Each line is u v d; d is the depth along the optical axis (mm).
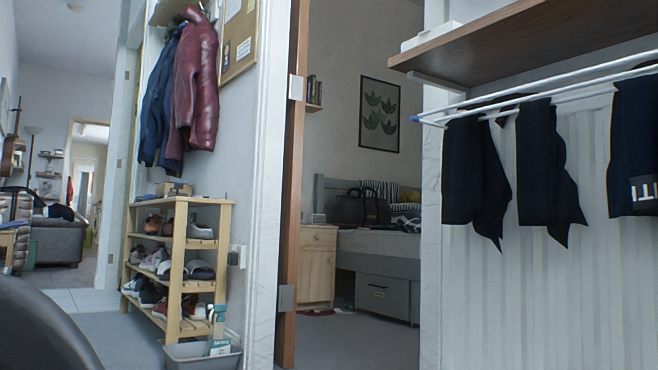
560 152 561
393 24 4026
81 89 6579
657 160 469
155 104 2433
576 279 578
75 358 104
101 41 5357
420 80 794
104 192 3513
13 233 3451
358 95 3738
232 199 1880
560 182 555
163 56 2529
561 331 583
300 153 1749
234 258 1658
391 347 2036
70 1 4400
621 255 533
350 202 3188
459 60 726
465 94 853
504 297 662
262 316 1602
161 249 2029
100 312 2570
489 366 674
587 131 578
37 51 5756
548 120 566
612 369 529
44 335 109
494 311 669
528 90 761
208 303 2012
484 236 651
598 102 570
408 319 2445
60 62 6130
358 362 1788
